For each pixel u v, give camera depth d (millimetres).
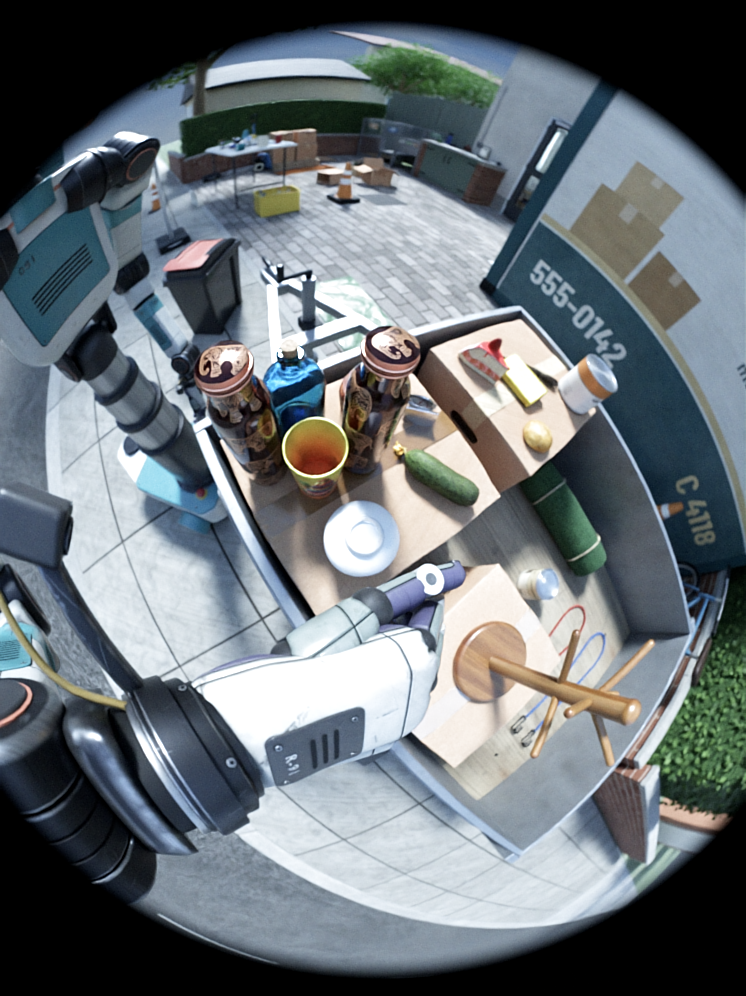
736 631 646
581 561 764
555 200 879
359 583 438
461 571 159
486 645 463
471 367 588
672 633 628
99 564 921
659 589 662
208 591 1019
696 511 1139
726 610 839
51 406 1005
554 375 652
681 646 546
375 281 1630
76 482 973
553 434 591
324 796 843
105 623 860
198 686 75
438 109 1552
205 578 1029
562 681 281
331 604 424
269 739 68
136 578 958
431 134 2120
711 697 533
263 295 1449
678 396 1006
